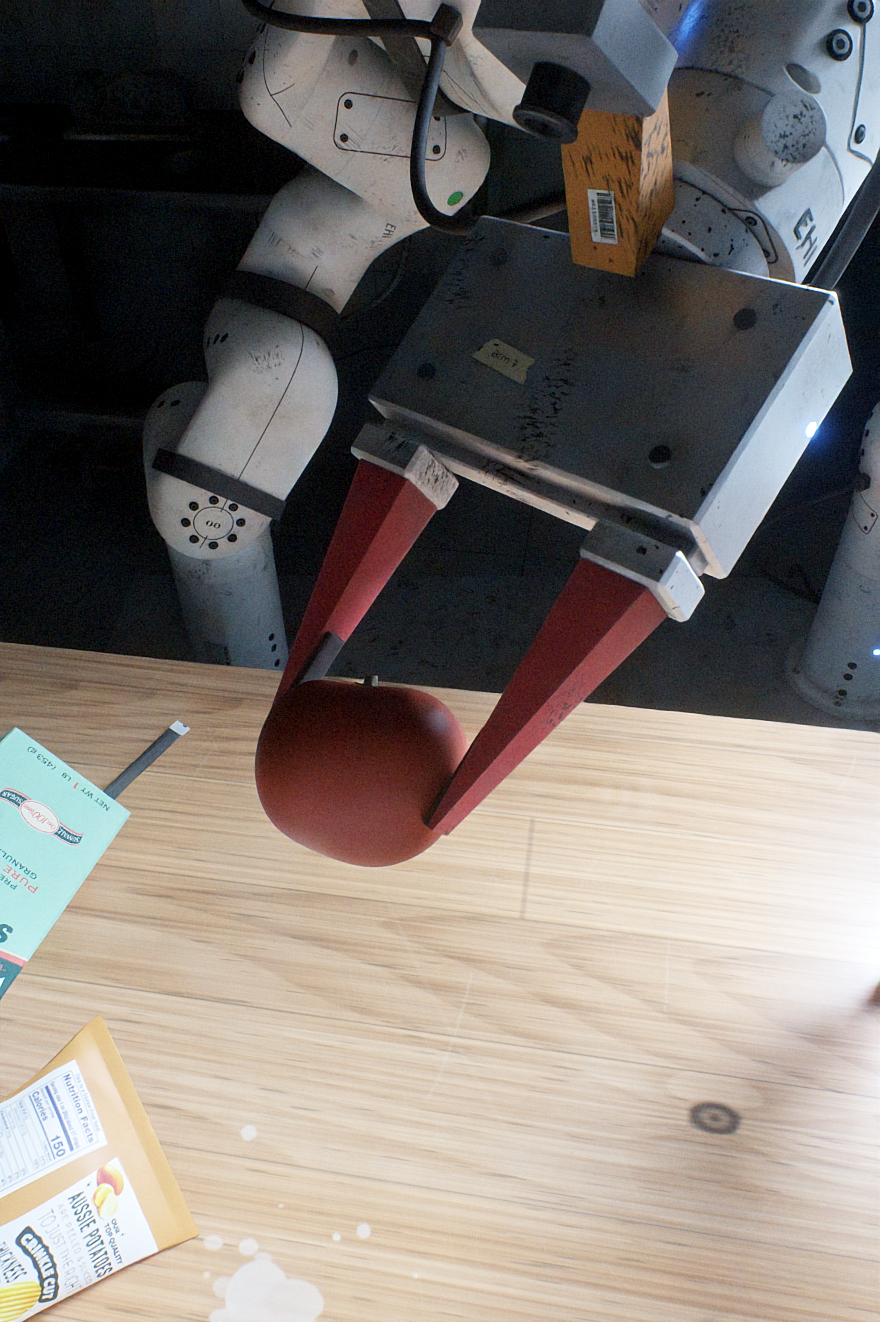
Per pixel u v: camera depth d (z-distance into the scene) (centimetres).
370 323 328.7
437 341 31.6
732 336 26.5
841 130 27.7
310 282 73.8
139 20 278.7
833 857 63.6
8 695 75.2
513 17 22.7
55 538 244.5
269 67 59.7
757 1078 53.1
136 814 66.7
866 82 27.7
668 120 25.6
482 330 30.8
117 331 324.4
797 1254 46.9
